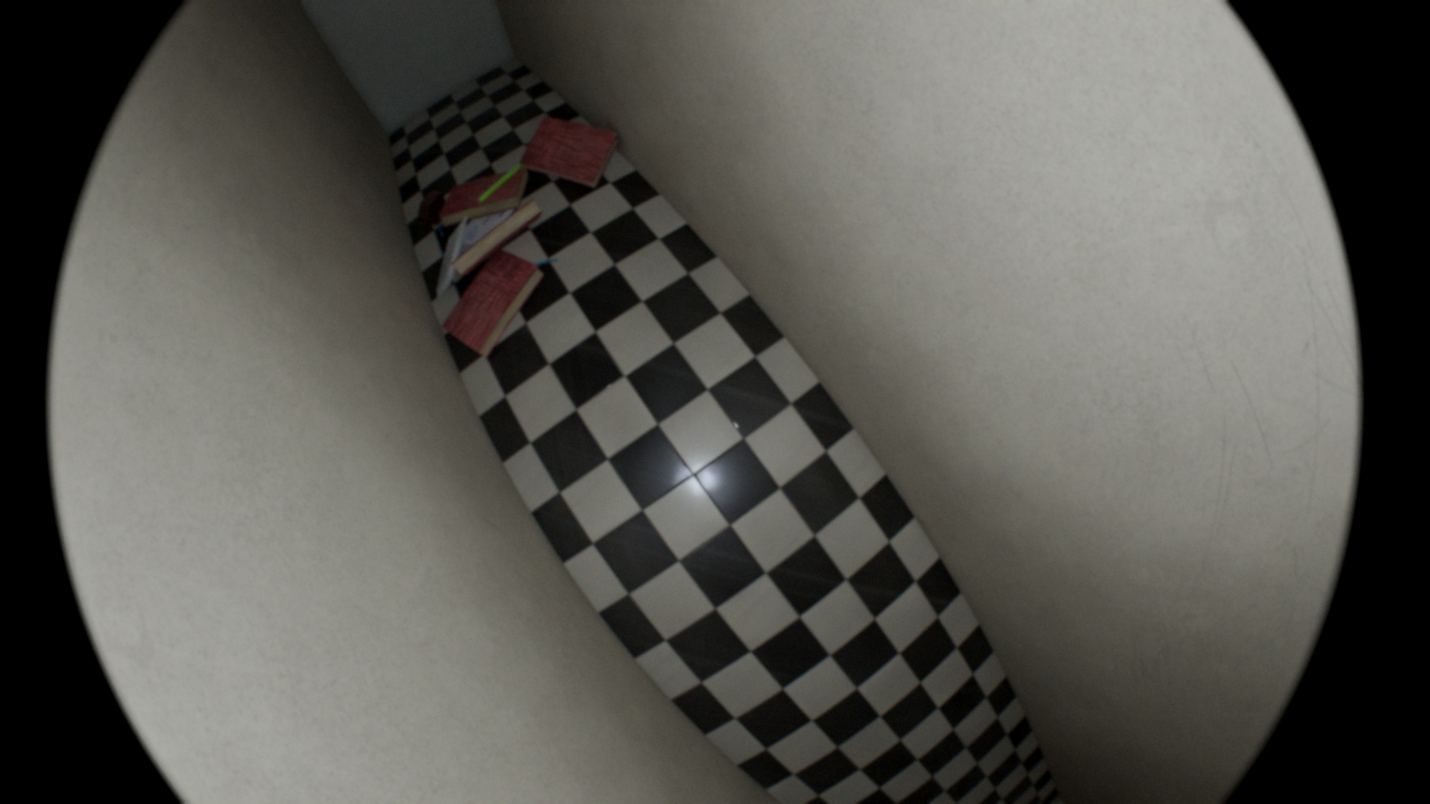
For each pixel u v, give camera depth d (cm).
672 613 56.8
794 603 57.5
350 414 28.1
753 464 62.5
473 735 18.0
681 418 63.8
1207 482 9.8
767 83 30.0
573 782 21.8
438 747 14.4
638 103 53.5
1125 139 8.2
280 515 14.3
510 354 65.5
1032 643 40.0
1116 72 5.9
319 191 33.1
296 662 9.3
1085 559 25.4
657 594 57.5
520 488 60.5
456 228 72.0
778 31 23.5
